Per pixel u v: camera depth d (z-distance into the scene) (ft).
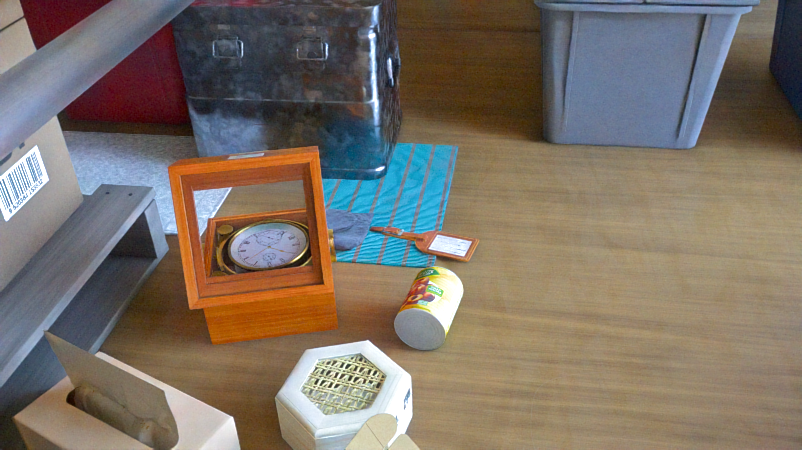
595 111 4.924
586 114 4.948
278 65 4.404
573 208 4.464
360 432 2.478
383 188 4.694
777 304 3.698
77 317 3.696
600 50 4.650
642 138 4.997
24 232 3.408
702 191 4.576
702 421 3.109
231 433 2.821
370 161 4.706
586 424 3.115
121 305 3.765
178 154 5.144
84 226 3.696
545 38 4.692
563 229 4.287
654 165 4.853
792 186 4.593
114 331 3.681
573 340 3.531
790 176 4.690
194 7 4.229
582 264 4.012
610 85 4.789
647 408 3.176
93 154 5.181
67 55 1.779
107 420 2.950
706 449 2.992
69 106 5.580
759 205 4.430
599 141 5.063
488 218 4.403
